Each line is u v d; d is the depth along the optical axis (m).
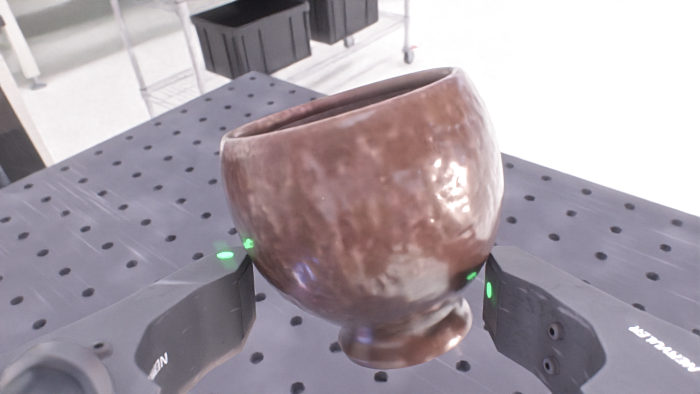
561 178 0.637
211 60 2.065
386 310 0.134
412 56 2.719
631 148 2.002
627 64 2.619
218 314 0.138
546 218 0.578
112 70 2.861
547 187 0.623
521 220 0.577
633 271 0.508
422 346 0.153
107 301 0.508
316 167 0.117
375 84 0.182
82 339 0.106
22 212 0.631
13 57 3.091
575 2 3.435
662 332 0.107
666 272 0.505
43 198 0.654
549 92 2.411
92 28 3.458
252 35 1.931
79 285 0.527
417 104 0.120
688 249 0.529
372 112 0.117
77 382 0.079
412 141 0.118
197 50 3.046
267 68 2.049
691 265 0.511
